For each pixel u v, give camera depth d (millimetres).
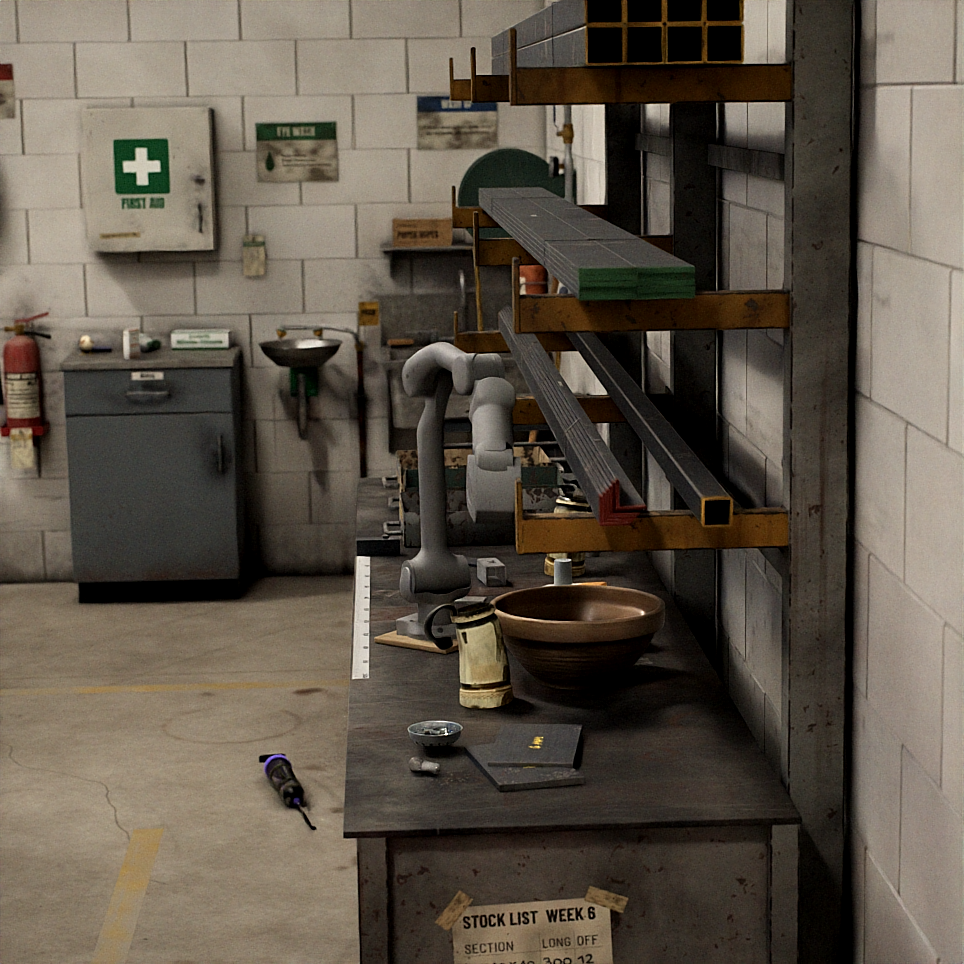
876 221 2930
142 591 8400
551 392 3998
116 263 8576
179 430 8235
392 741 3394
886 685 2938
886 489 2912
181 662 7498
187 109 8344
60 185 8513
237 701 7005
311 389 8687
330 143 8540
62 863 5543
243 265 8604
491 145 8577
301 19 8460
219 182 8545
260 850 5618
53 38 8419
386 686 3710
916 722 2778
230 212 8567
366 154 8560
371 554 4753
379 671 3807
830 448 3085
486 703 3567
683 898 3045
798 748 3156
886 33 2848
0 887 5381
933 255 2636
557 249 3319
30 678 7319
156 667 7437
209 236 8428
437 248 8436
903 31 2756
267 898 5281
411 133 8556
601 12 3177
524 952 3044
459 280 8570
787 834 3019
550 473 5405
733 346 4150
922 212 2684
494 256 4241
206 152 8375
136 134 8349
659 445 3481
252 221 8577
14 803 6021
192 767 6322
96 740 6601
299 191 8570
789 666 3136
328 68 8497
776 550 3585
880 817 2999
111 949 4978
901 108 2776
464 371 3713
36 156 8490
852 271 3084
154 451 8243
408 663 3858
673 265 2984
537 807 3071
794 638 3128
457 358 3737
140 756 6435
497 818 3027
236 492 8309
